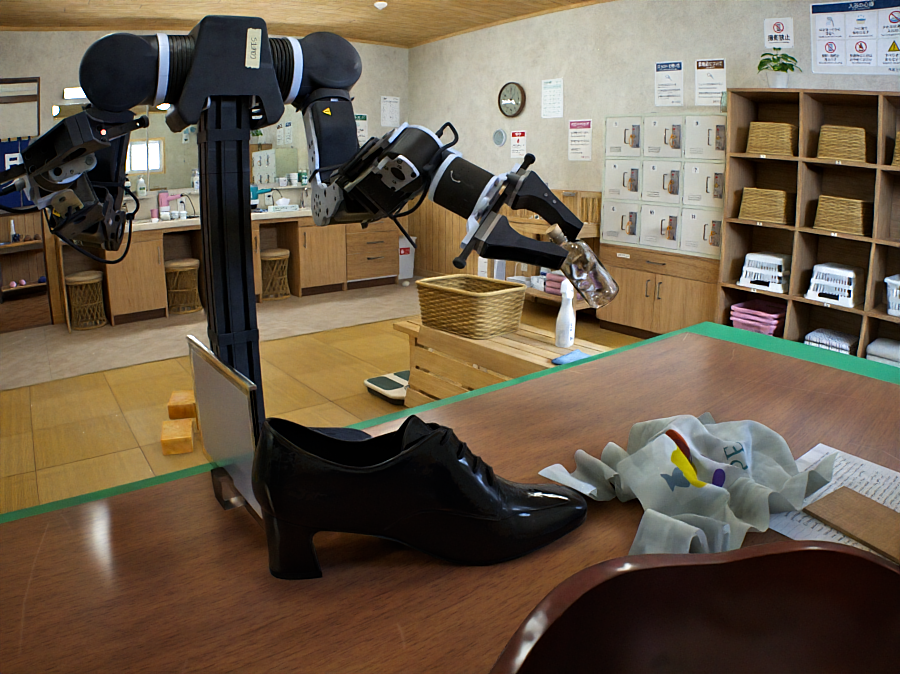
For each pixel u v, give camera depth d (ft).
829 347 9.147
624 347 3.268
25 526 1.402
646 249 12.071
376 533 1.335
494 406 2.412
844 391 2.525
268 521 1.281
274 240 17.438
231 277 2.653
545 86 14.687
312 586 1.302
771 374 2.789
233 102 2.461
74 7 10.797
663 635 0.808
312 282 16.840
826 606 0.784
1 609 1.069
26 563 1.245
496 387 2.640
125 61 2.074
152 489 1.684
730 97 9.662
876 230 8.064
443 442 1.339
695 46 11.234
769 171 10.598
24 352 11.311
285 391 9.434
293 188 17.436
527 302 16.255
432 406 2.418
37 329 13.305
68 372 10.089
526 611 1.230
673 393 2.547
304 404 8.908
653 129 11.367
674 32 11.532
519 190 2.051
